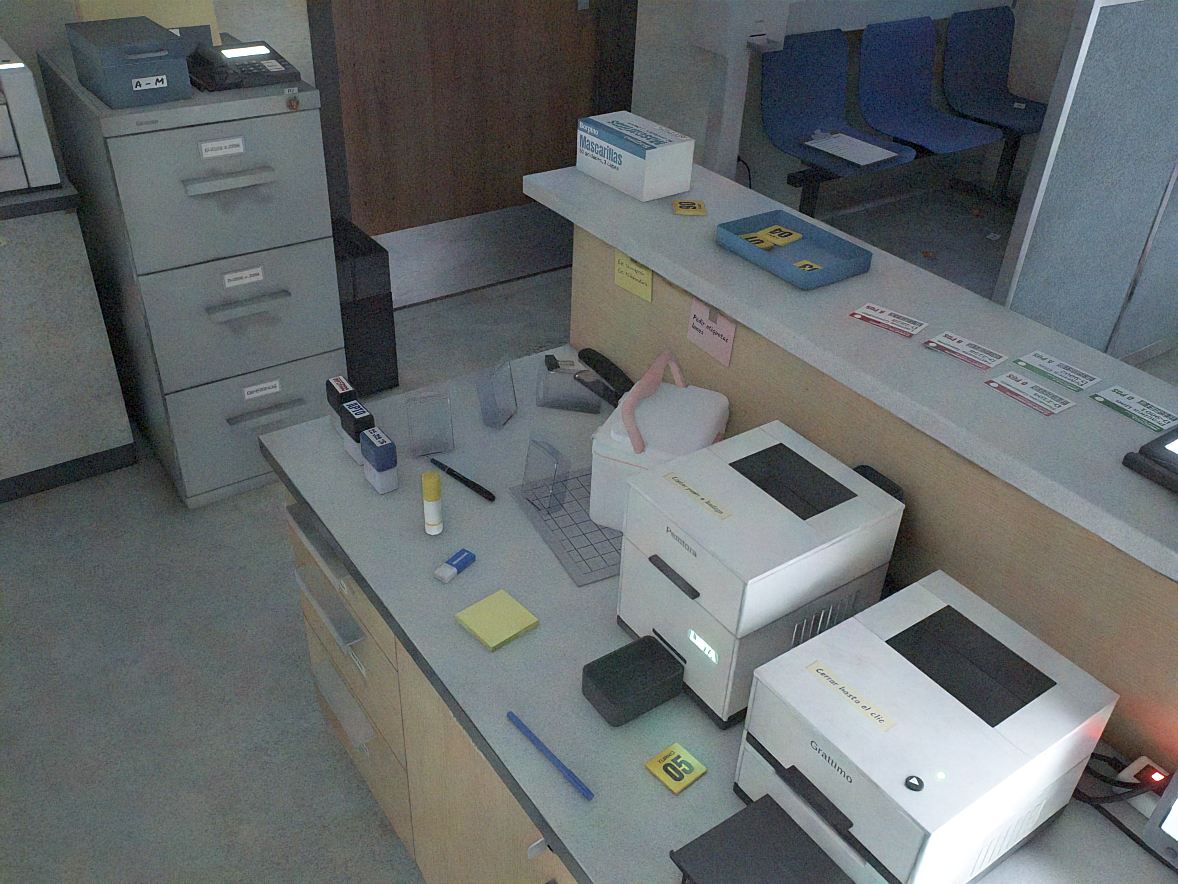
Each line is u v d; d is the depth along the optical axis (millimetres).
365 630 1535
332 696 1731
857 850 948
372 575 1374
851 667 1009
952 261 4177
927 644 1181
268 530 2593
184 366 2444
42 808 1903
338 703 1719
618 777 1119
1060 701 983
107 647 2242
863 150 3858
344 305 2935
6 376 2425
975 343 1264
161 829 1876
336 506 1494
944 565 1315
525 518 1489
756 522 1122
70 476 2711
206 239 2326
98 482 2730
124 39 2116
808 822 1002
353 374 3067
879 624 1061
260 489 2733
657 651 1234
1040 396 1163
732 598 1075
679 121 3792
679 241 1494
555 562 1411
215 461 2619
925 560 1340
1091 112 2534
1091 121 2554
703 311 1564
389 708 1554
